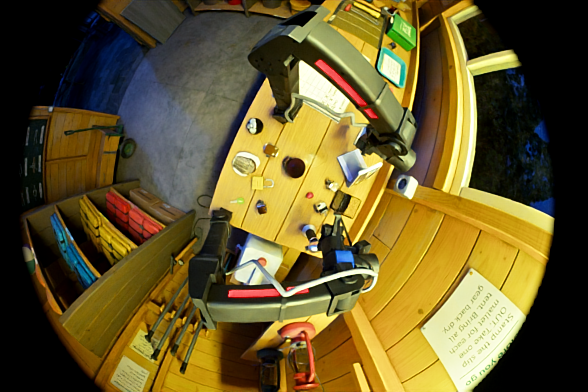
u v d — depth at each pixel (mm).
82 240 518
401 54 455
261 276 773
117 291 399
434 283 247
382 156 294
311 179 583
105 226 584
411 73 452
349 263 259
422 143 465
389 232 517
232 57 1155
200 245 1580
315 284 204
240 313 175
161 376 236
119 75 936
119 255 582
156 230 931
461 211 211
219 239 352
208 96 1244
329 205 609
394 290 367
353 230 609
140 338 410
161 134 1281
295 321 448
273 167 565
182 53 1059
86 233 530
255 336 971
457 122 244
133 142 1193
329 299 197
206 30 1002
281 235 625
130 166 1312
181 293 1030
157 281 973
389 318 318
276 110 414
